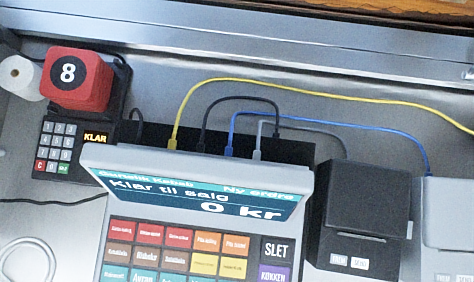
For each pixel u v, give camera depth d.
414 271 0.699
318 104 0.839
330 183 0.676
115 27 0.813
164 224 0.656
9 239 0.793
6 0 0.819
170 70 0.849
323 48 0.808
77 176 0.781
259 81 0.839
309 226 0.793
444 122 0.835
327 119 0.834
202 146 0.696
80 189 0.809
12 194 0.807
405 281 0.733
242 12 0.817
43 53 0.854
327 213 0.667
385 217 0.666
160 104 0.838
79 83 0.724
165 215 0.660
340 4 0.842
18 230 0.796
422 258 0.677
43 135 0.791
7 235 0.794
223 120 0.833
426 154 0.824
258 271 0.643
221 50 0.806
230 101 0.839
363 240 0.681
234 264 0.644
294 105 0.839
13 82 0.762
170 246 0.651
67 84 0.723
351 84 0.846
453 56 0.805
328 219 0.665
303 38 0.809
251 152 0.722
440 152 0.825
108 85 0.800
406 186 0.674
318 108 0.838
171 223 0.657
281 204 0.520
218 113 0.835
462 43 0.809
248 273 0.645
